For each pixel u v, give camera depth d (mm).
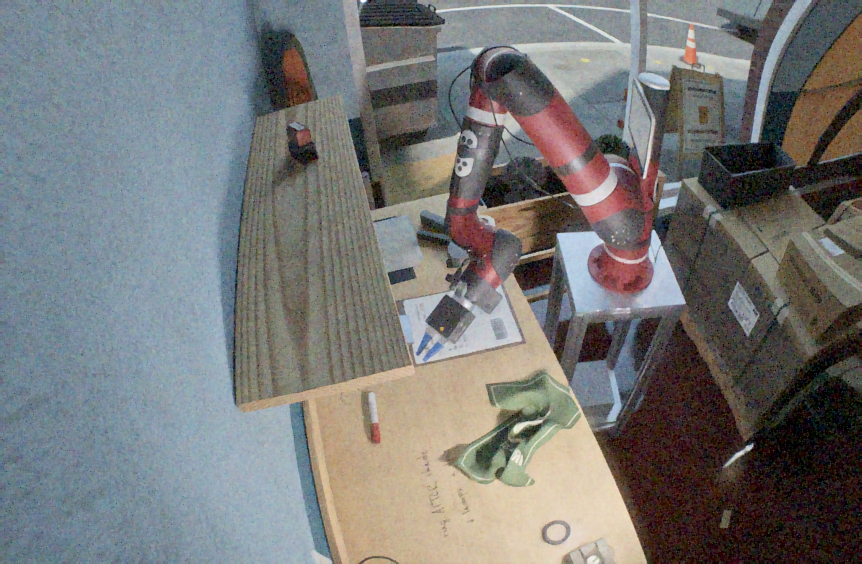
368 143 1868
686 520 1509
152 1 426
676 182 2895
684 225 2101
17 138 215
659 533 1504
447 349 1196
